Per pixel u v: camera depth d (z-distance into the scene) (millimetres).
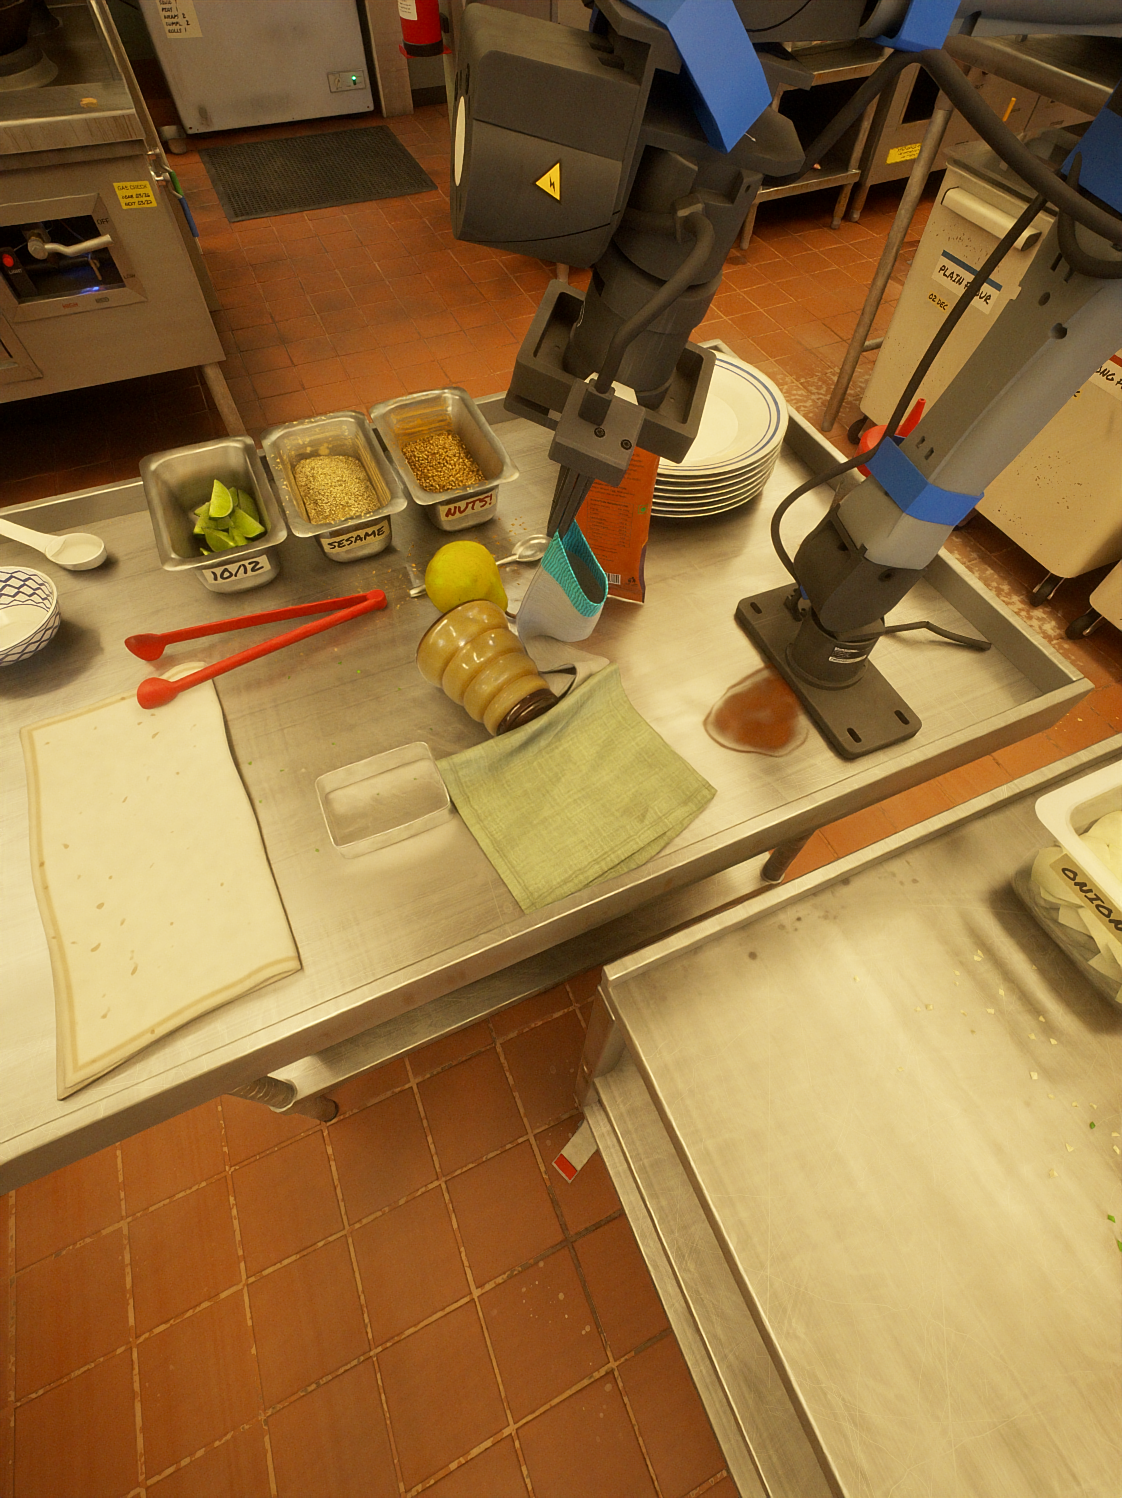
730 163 276
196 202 3112
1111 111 333
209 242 2913
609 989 464
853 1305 377
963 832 529
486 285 2750
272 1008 465
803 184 2798
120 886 502
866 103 265
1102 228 299
